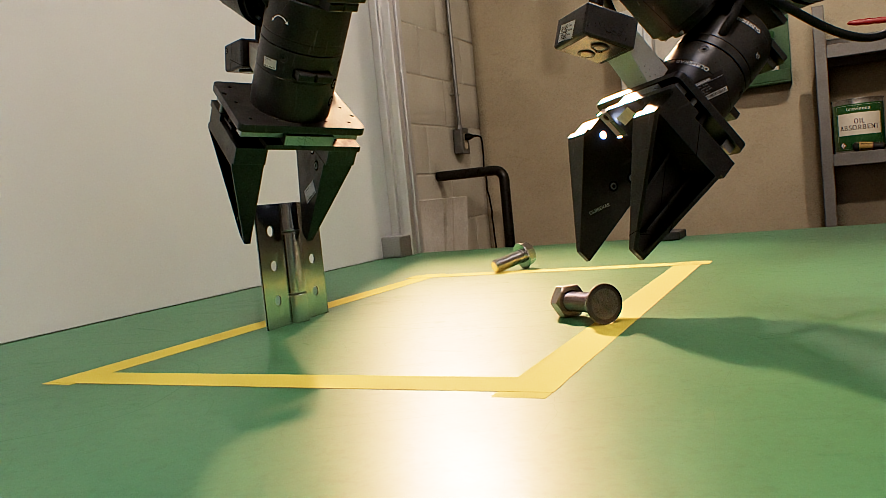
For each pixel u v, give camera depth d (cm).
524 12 355.9
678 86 51.9
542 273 85.3
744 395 32.3
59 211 76.9
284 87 57.0
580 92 348.3
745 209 322.8
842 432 26.8
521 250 91.7
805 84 308.0
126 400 42.7
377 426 33.1
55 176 76.7
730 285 63.0
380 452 29.6
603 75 343.0
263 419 36.0
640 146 51.4
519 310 60.9
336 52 57.2
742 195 322.7
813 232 102.2
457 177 322.5
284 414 36.5
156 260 87.6
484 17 364.7
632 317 52.8
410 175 134.8
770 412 29.7
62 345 66.2
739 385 33.8
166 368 51.0
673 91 50.6
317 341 55.8
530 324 54.1
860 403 29.7
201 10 96.3
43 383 49.9
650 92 53.0
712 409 30.8
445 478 26.2
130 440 34.6
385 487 25.9
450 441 30.1
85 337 69.9
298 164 66.4
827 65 300.2
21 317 72.6
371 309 69.8
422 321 60.2
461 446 29.3
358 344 53.0
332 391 40.1
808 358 37.3
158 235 88.1
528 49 356.9
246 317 72.8
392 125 133.5
